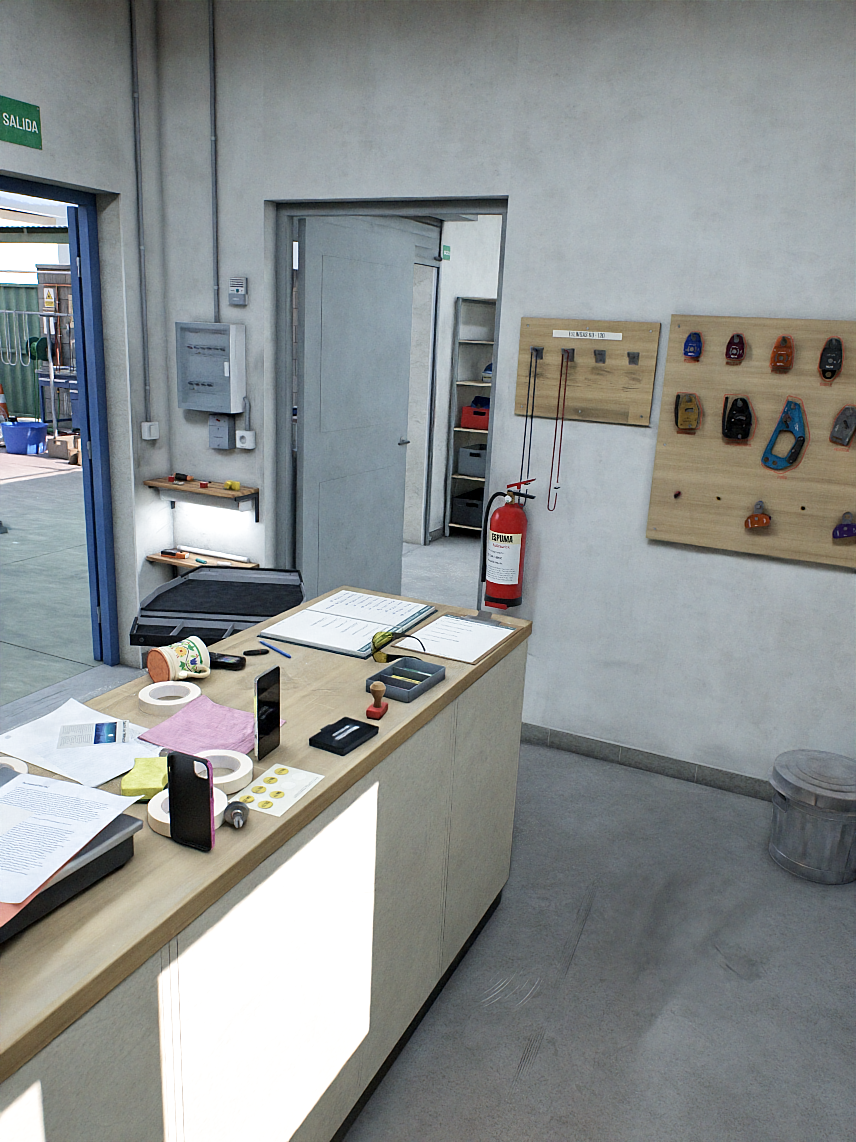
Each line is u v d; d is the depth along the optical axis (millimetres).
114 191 3696
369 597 2541
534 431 3428
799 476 3011
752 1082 2075
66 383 11768
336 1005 1701
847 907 2739
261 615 2867
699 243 3020
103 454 4057
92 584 4267
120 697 1838
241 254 3827
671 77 2943
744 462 3078
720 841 3066
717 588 3256
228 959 1330
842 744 3186
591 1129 1933
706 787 3431
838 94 2751
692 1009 2292
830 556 3025
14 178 3424
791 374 2950
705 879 2847
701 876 2862
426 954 2111
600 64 3030
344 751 1631
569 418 3337
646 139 3019
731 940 2563
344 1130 1879
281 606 3027
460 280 6869
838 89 2748
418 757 1871
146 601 2975
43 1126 1030
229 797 1476
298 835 1461
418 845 1952
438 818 2037
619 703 3528
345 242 4129
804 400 2951
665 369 3124
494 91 3205
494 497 3450
